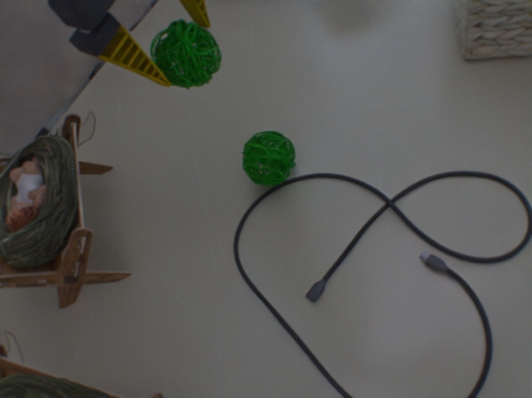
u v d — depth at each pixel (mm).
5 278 422
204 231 509
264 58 651
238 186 530
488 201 425
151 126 642
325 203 481
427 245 420
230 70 659
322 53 619
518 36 481
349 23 639
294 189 503
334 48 617
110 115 690
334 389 373
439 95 516
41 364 474
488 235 407
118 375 440
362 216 459
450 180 451
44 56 681
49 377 340
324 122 546
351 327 399
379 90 548
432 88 525
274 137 477
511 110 474
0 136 656
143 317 469
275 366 400
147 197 565
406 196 456
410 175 468
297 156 529
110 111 696
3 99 657
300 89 591
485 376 338
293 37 659
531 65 500
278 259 460
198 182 553
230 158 559
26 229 411
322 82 586
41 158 507
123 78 738
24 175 479
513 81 495
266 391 389
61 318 501
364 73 572
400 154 487
